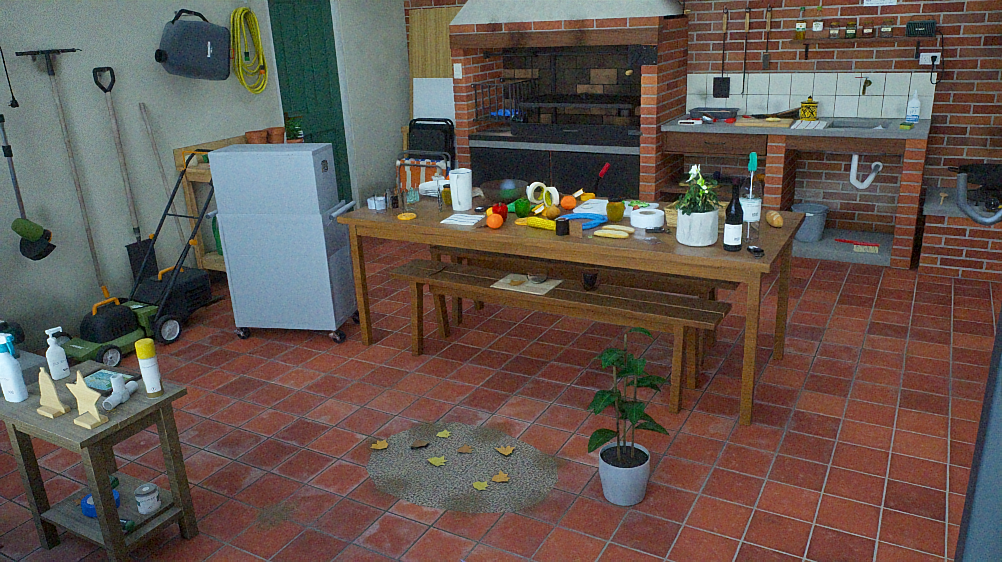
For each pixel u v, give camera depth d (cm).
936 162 527.8
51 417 241.7
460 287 384.0
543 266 411.4
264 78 560.0
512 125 599.6
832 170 562.4
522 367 392.6
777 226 344.3
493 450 319.3
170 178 507.9
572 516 275.5
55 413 241.8
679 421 334.6
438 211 403.0
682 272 321.6
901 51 517.5
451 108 685.8
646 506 278.9
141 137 485.6
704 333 380.4
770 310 448.9
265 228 417.4
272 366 407.9
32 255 416.3
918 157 481.0
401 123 717.8
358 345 428.8
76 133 448.8
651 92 537.5
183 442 337.6
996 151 508.7
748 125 528.6
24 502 299.7
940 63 508.7
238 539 272.0
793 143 514.9
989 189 490.1
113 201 474.5
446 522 275.6
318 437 336.3
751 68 567.7
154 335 457.0
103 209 469.4
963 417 326.7
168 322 440.4
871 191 553.7
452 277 393.3
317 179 404.3
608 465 275.2
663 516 273.0
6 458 331.6
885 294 464.3
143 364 247.0
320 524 277.9
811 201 576.4
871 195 554.6
